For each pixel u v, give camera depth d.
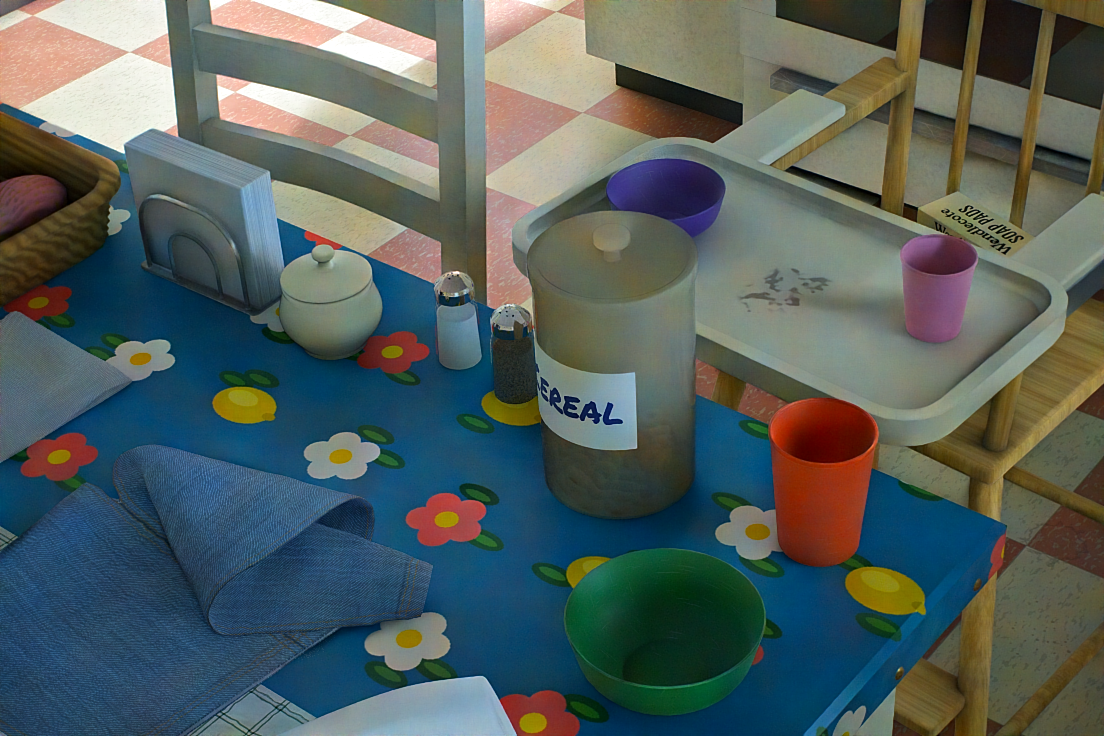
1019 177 2.014
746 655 1.308
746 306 1.686
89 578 1.427
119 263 1.791
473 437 1.553
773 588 1.392
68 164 1.839
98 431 1.584
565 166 3.407
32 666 1.357
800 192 1.815
